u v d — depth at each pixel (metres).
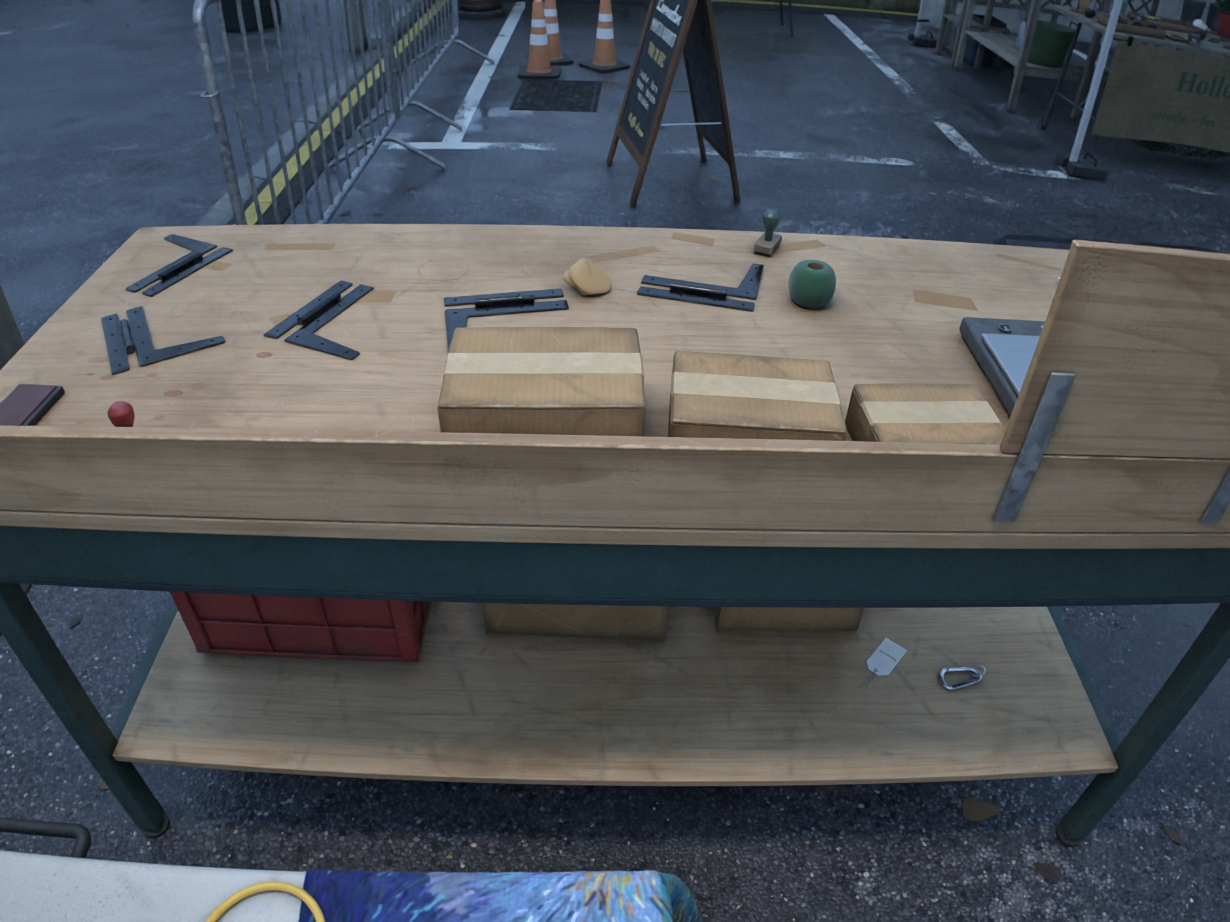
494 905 0.678
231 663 1.431
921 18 6.490
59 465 0.838
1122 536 0.908
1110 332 0.741
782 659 1.481
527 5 6.788
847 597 1.018
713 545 0.911
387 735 1.338
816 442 0.839
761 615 1.500
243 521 0.888
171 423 1.013
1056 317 0.732
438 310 1.238
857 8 7.565
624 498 0.868
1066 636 1.551
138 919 0.646
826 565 0.982
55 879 0.665
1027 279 1.390
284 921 0.657
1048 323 0.741
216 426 1.010
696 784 1.301
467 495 0.865
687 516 0.884
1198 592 1.025
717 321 1.235
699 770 1.308
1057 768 1.309
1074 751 1.334
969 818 1.511
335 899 0.673
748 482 0.855
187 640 1.465
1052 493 0.866
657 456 0.833
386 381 1.093
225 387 1.075
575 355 0.967
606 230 1.469
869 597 1.018
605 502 0.871
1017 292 1.350
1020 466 0.837
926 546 0.914
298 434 0.825
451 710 1.380
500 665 1.455
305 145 4.088
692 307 1.265
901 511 0.881
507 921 0.668
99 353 1.134
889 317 1.264
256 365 1.116
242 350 1.144
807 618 1.508
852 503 0.873
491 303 1.245
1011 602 1.028
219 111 2.143
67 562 0.982
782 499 0.869
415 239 1.425
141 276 1.314
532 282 1.312
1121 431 0.814
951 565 0.984
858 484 0.857
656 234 1.462
